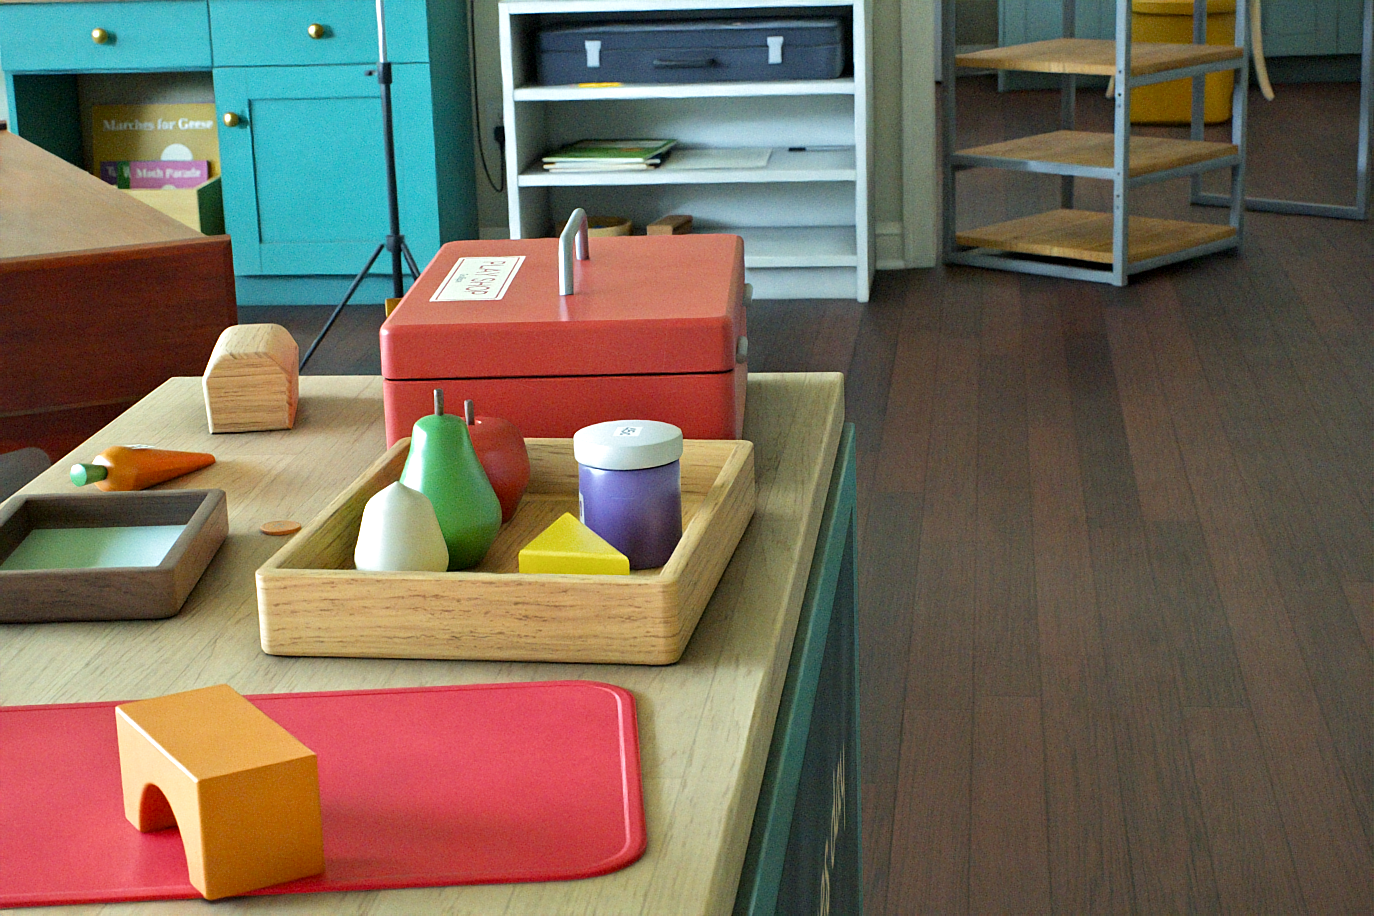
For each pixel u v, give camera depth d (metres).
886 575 3.707
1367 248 6.003
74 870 0.831
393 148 4.845
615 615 1.001
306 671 1.015
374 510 1.045
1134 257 5.709
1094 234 5.953
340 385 1.500
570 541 1.037
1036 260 6.016
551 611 1.006
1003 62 5.812
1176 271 5.823
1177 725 3.092
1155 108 8.134
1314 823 2.796
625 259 1.385
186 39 5.628
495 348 1.234
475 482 1.106
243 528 1.216
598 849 0.831
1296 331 5.172
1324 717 3.101
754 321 5.465
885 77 5.894
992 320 5.384
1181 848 2.744
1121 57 5.556
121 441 1.389
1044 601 3.566
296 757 0.808
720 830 0.847
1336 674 3.244
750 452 1.186
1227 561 3.714
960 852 2.753
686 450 1.200
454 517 1.098
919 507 4.042
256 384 1.390
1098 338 5.178
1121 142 5.602
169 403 1.472
